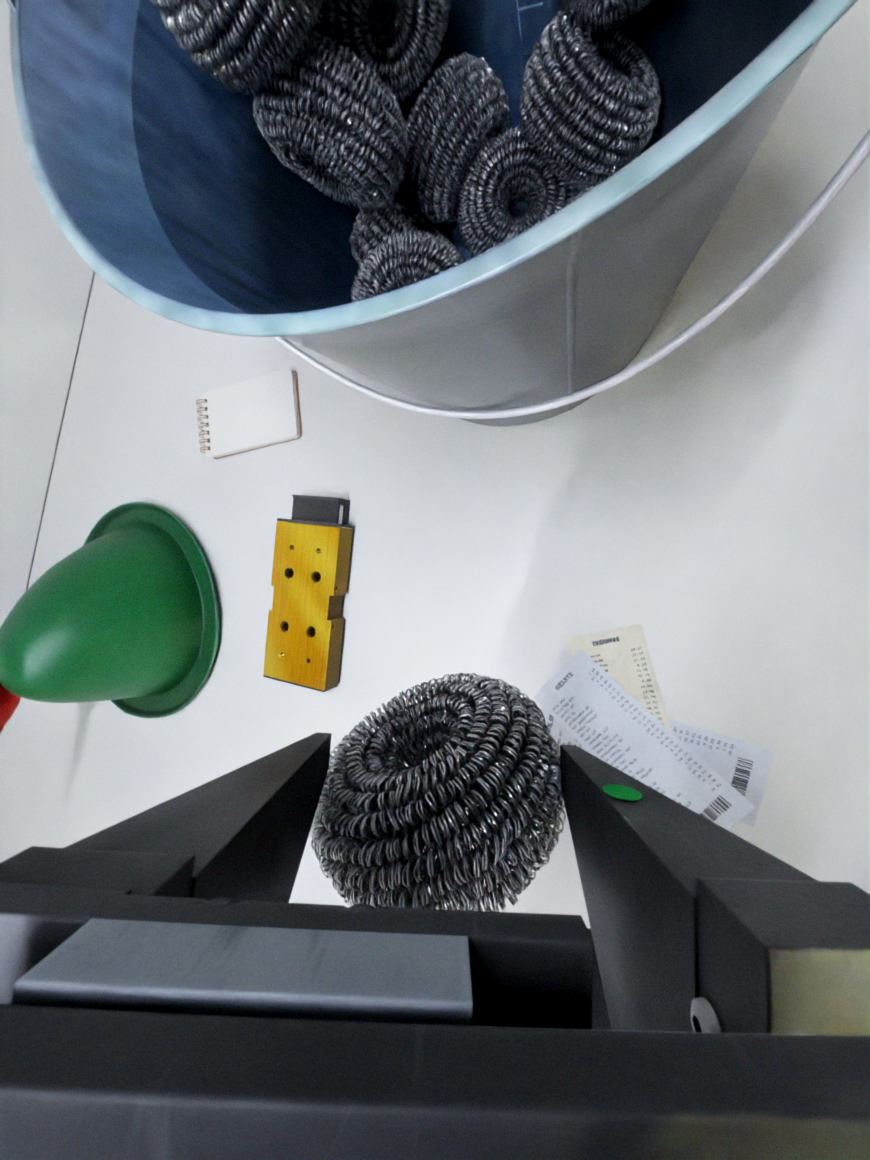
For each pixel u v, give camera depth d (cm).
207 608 43.7
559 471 32.1
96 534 49.4
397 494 36.8
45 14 16.5
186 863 5.9
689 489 29.2
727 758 28.4
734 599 28.3
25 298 46.0
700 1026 5.7
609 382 22.3
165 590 41.5
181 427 45.6
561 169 25.2
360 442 38.0
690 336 19.3
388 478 37.1
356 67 20.4
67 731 52.5
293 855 10.4
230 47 18.5
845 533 26.2
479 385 20.9
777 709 27.5
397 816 10.7
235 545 43.0
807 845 26.9
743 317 28.0
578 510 31.7
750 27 18.2
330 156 21.8
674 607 29.5
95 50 17.8
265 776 9.8
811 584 26.8
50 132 16.1
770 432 27.5
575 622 31.8
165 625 40.9
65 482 52.4
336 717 39.0
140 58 19.0
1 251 43.2
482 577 34.2
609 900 9.1
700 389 28.9
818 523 26.7
